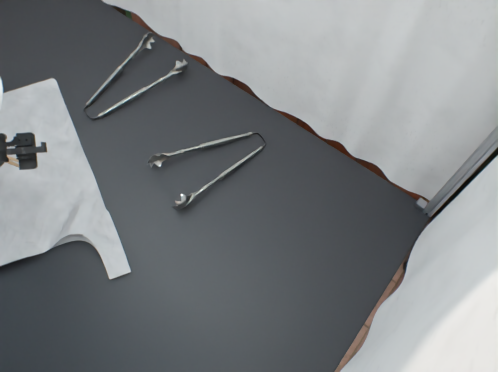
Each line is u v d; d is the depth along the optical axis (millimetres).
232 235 999
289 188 1051
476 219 673
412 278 806
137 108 1116
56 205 1002
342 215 1031
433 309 561
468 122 823
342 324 936
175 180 1045
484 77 739
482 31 683
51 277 944
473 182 805
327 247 999
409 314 694
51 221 987
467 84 765
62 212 998
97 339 901
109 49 1182
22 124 1079
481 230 562
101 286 942
